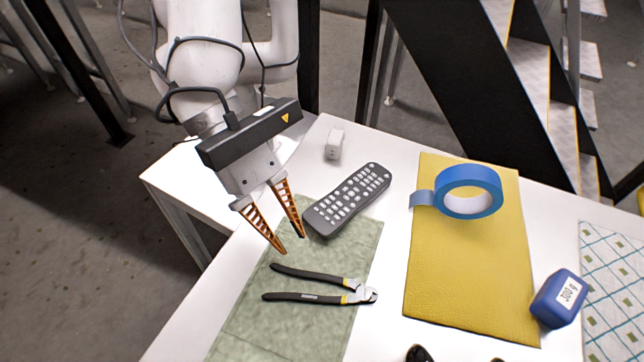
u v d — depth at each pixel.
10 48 2.531
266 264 0.527
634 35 3.102
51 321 1.281
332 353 0.448
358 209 0.575
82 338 1.248
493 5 0.910
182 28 0.317
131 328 1.280
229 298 0.494
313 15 0.843
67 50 1.481
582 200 0.641
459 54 0.775
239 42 0.354
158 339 0.453
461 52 0.770
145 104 2.152
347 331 0.467
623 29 3.174
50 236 1.517
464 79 0.813
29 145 1.880
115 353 1.221
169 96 0.346
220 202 0.728
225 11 0.340
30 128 1.969
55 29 1.407
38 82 2.263
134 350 1.231
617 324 0.489
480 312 0.488
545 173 0.906
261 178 0.416
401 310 0.492
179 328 0.464
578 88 1.342
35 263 1.430
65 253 1.467
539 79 1.049
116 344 1.241
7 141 1.893
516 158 0.911
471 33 0.731
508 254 0.557
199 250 1.063
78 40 2.637
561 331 0.481
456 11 0.712
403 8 0.754
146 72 2.383
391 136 0.736
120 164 1.815
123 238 1.527
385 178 0.621
